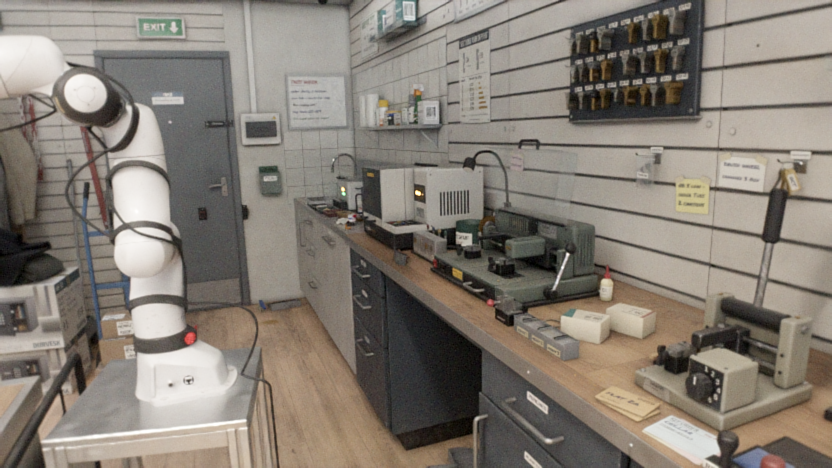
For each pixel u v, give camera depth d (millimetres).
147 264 1019
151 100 3886
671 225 1457
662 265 1501
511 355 1170
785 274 1161
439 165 2441
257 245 4353
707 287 1364
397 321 2177
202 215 4084
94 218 3873
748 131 1213
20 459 988
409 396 2257
